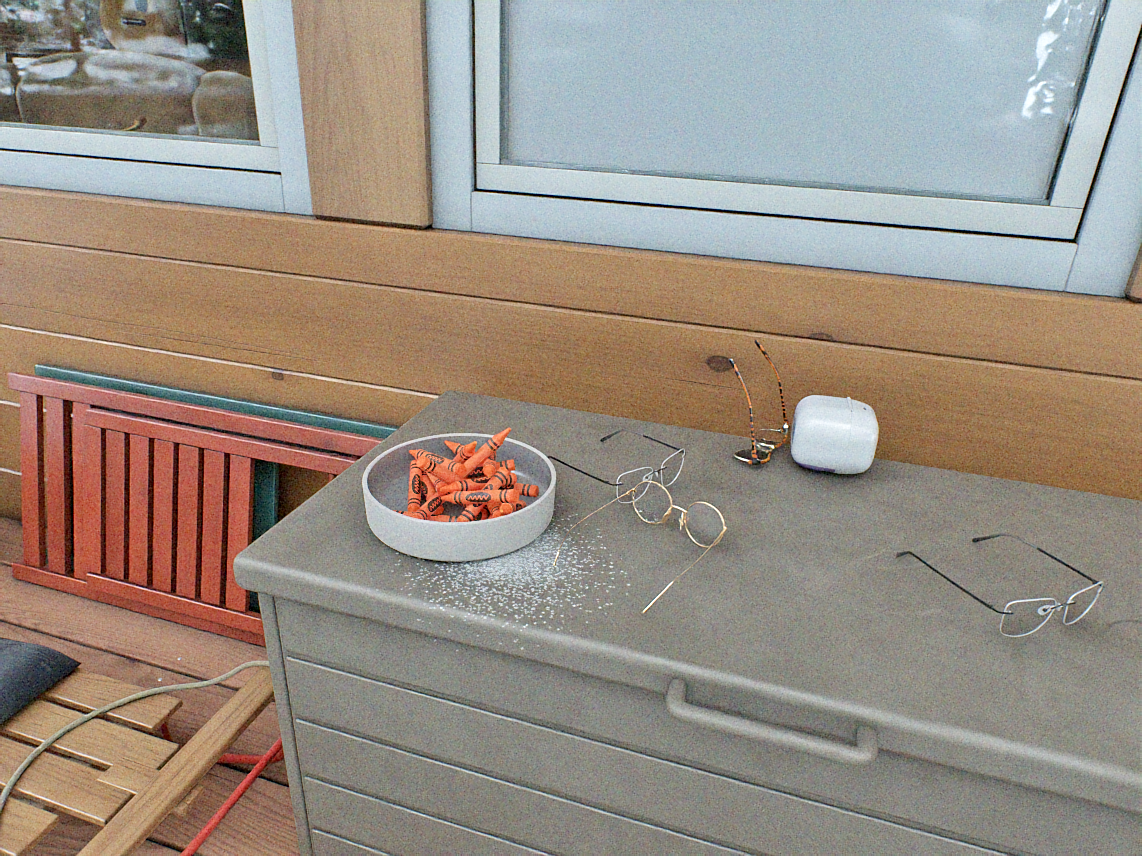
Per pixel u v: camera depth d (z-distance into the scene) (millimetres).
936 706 640
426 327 1297
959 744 616
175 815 1142
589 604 746
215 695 1363
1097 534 906
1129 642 726
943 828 672
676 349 1179
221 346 1449
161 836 1111
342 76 1177
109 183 1424
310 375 1417
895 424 1123
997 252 1028
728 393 1181
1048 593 793
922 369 1080
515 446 951
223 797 1174
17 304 1567
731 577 796
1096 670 688
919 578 808
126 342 1518
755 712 664
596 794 788
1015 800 639
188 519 1454
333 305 1336
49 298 1534
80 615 1544
